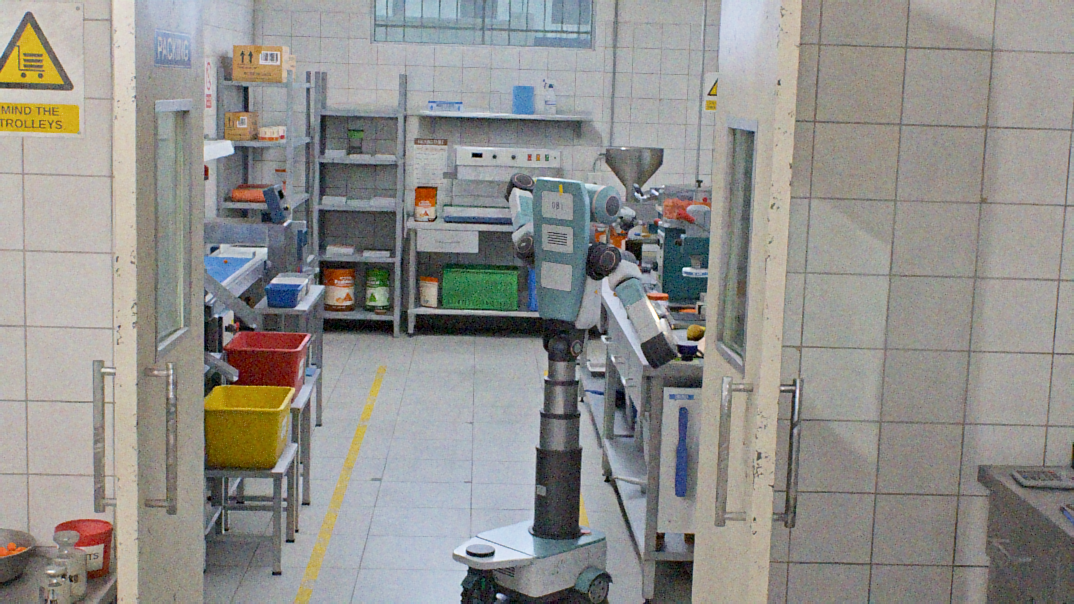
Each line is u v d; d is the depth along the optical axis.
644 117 10.573
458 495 6.390
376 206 10.179
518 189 5.385
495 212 10.244
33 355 3.433
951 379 3.515
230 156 9.549
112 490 3.485
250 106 10.323
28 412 3.451
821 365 3.499
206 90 8.624
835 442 3.527
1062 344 3.512
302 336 6.071
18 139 3.361
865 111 3.417
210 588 5.129
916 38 3.397
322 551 5.569
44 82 3.342
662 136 10.597
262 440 5.239
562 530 5.094
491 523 5.998
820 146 3.425
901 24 3.392
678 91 10.555
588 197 4.985
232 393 5.579
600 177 10.578
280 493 5.242
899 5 3.385
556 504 5.078
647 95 10.552
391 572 5.359
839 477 3.540
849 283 3.474
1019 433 3.539
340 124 10.508
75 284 3.413
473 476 6.707
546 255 5.043
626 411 7.044
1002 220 3.465
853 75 3.405
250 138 9.222
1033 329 3.504
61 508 3.487
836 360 3.499
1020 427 3.537
